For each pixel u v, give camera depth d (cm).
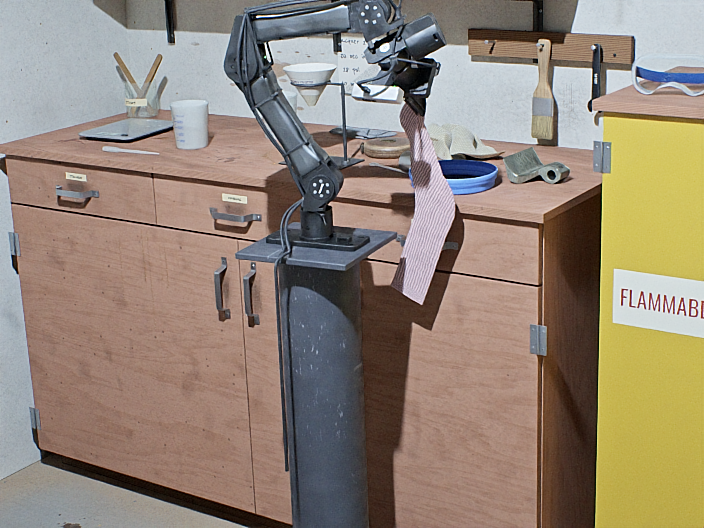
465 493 271.8
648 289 247.0
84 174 310.4
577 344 268.2
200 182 290.3
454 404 267.3
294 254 237.8
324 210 240.4
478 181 257.6
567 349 264.3
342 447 249.7
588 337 272.7
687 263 241.3
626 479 260.8
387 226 264.9
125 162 299.6
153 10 356.9
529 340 253.2
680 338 246.1
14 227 329.8
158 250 303.2
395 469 280.7
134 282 310.6
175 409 314.3
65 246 320.9
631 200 244.2
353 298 243.7
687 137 234.8
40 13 336.8
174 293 304.0
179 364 309.4
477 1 301.0
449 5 305.3
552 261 252.3
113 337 319.9
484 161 285.9
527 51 294.0
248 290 286.6
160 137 325.1
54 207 319.4
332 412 247.0
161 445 320.5
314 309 240.9
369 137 312.6
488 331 257.9
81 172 310.8
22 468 353.1
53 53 342.4
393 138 298.6
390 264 267.1
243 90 233.8
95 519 323.9
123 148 313.9
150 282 307.5
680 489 254.5
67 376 333.6
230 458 308.2
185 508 327.9
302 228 242.6
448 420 269.3
